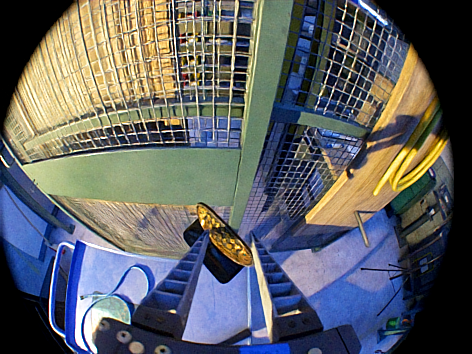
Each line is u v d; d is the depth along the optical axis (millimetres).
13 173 541
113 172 318
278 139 1177
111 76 226
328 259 1221
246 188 368
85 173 316
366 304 897
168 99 264
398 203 1256
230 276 202
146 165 304
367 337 674
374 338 632
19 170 612
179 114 275
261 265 109
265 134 247
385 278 1003
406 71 109
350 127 274
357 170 339
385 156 284
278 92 314
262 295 92
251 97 197
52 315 214
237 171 323
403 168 230
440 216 600
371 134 269
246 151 278
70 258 1036
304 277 1143
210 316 377
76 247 420
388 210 1522
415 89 114
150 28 150
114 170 313
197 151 279
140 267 441
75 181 342
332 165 544
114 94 261
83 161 280
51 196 440
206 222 187
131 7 125
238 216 488
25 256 798
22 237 625
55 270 324
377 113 530
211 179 343
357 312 874
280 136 1136
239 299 410
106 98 263
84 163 286
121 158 284
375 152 279
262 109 211
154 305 74
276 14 105
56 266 336
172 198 407
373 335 660
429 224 799
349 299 970
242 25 1595
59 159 263
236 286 432
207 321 367
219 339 336
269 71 165
